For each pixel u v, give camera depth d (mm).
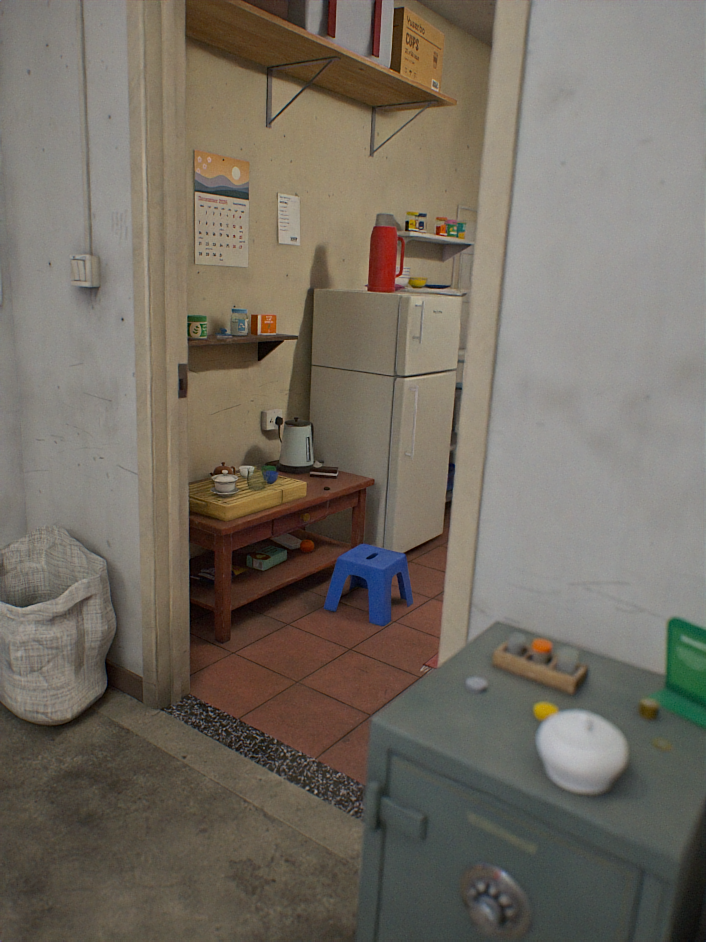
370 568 2920
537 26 1267
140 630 2270
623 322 1271
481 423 1451
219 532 2559
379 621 2910
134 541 2207
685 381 1230
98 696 2234
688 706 1218
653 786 1021
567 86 1256
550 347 1354
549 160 1296
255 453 3437
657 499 1290
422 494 3622
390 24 3020
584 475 1360
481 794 1051
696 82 1144
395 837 1161
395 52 3169
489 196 1359
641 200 1220
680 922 1030
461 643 1571
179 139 1944
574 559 1400
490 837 1053
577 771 978
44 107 2092
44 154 2130
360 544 3156
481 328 1415
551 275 1330
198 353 3038
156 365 2024
